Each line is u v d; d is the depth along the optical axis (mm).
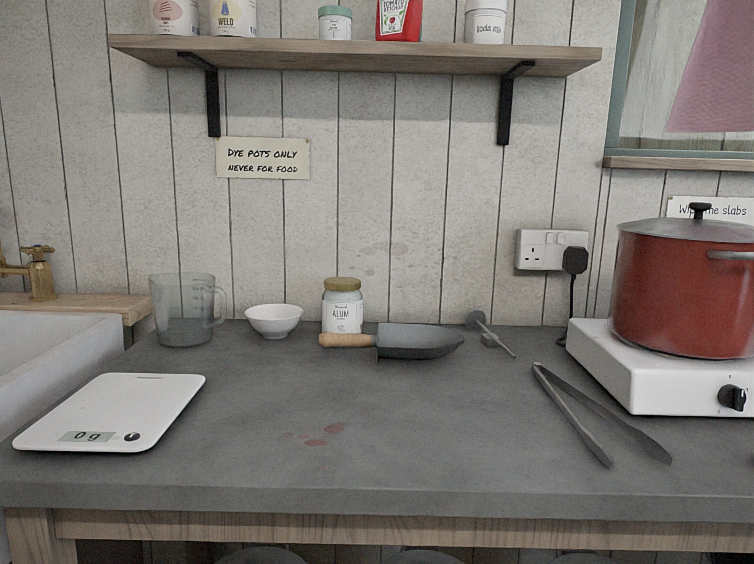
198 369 881
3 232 1129
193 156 1094
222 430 684
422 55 883
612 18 1035
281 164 1093
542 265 1111
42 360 797
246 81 1060
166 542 1304
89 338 911
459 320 1174
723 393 723
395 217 1123
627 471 614
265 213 1120
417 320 1174
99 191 1110
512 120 1078
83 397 728
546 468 616
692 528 630
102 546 992
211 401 765
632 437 686
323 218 1123
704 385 733
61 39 1042
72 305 1061
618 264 842
